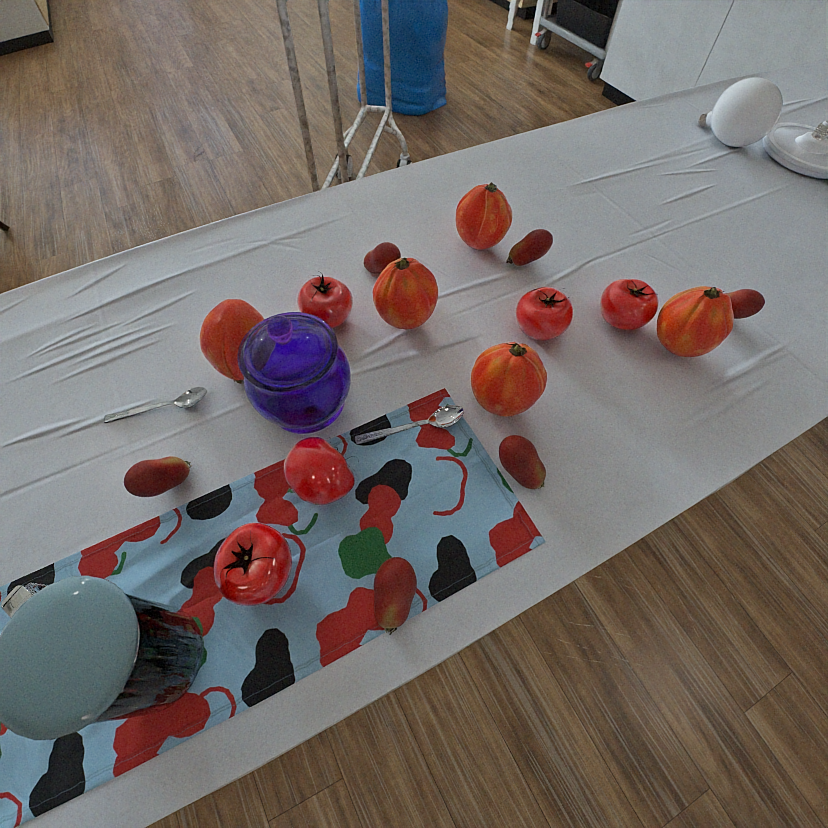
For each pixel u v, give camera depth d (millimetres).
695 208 782
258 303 660
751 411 566
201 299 665
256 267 699
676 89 2106
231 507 501
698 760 979
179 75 2704
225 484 516
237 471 524
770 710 1025
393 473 523
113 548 477
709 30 1859
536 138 895
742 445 541
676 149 880
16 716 274
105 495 508
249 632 436
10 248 1875
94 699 281
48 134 2368
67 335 628
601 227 751
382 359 606
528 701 1045
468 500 506
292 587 458
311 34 3009
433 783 964
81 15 3336
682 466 528
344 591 457
